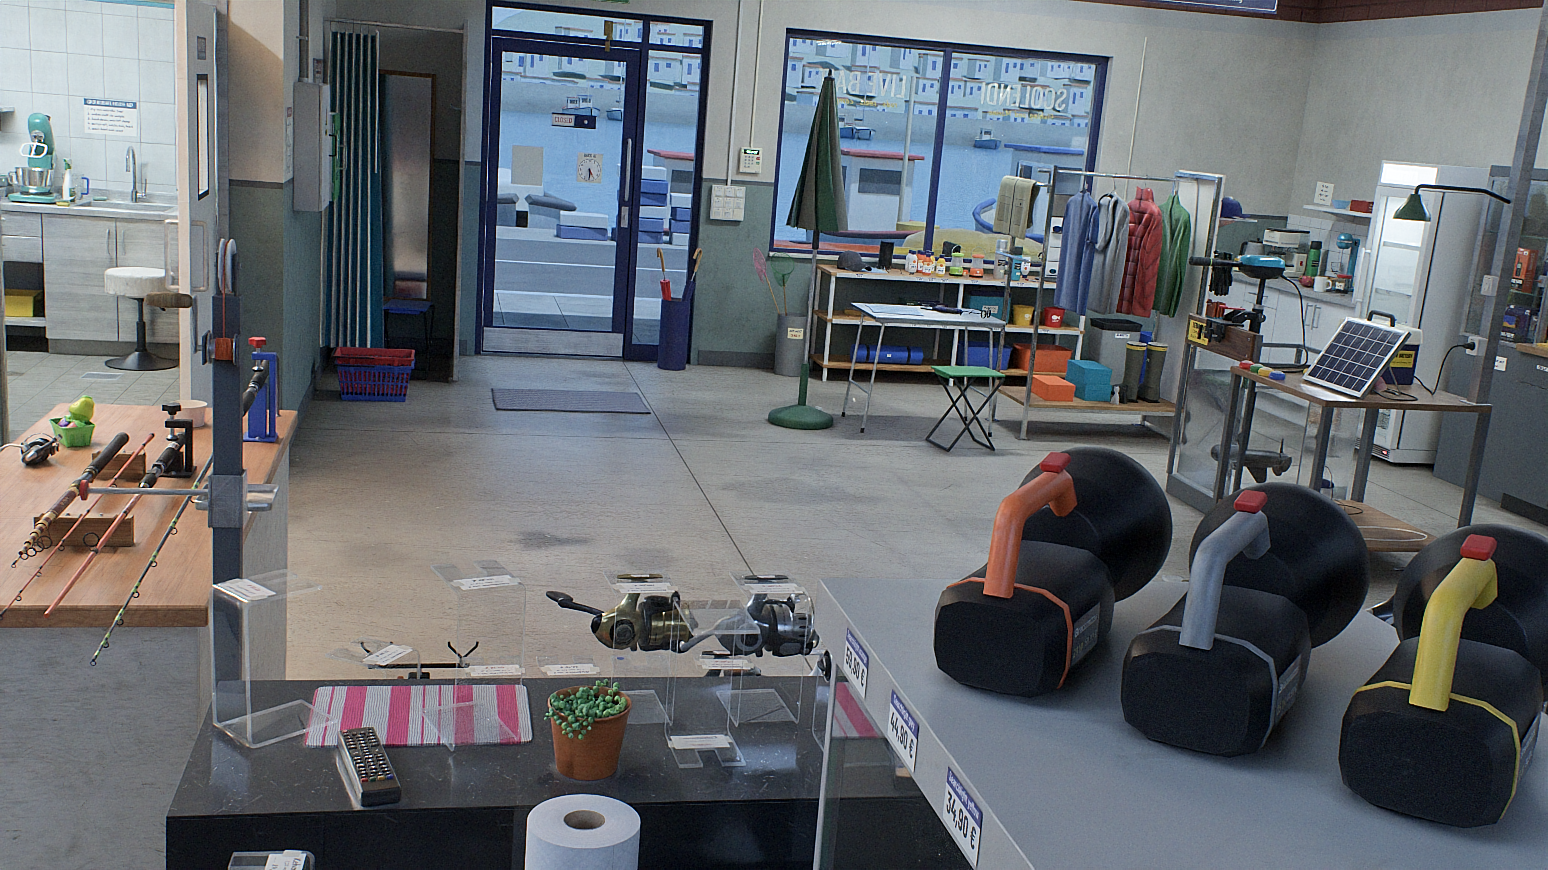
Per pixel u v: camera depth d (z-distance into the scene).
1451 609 0.711
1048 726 0.799
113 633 2.591
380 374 8.437
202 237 6.194
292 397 7.369
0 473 3.281
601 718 1.789
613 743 1.817
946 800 0.753
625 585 1.962
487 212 10.028
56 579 2.656
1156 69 10.675
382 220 9.791
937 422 9.159
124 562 2.771
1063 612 0.822
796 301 10.520
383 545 5.899
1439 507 7.986
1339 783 0.759
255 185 6.664
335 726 1.908
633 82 10.030
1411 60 9.805
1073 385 8.959
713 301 10.396
